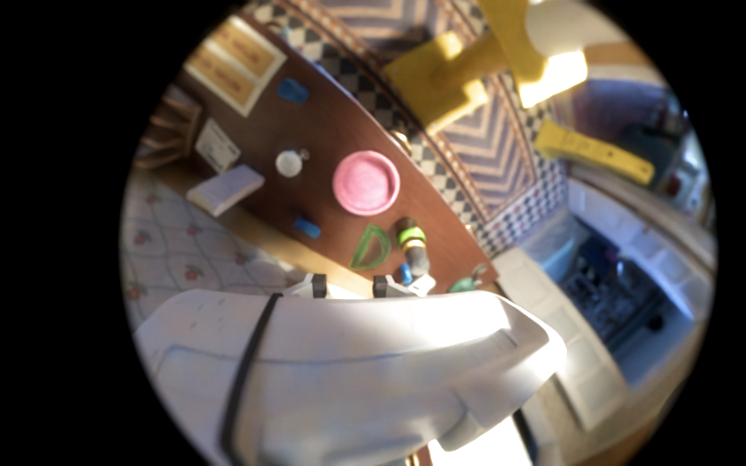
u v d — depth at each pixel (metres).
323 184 0.276
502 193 1.360
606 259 2.126
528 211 1.599
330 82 0.168
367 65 0.573
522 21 0.136
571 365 0.907
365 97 0.696
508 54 0.199
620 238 1.058
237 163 0.187
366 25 0.408
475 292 0.109
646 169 0.421
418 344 0.057
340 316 0.062
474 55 0.332
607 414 0.470
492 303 0.096
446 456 0.216
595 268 2.395
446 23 0.454
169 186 0.101
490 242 1.759
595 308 3.154
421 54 0.575
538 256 2.318
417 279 0.441
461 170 1.139
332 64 0.519
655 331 1.113
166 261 0.083
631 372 1.245
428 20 0.435
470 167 1.137
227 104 0.118
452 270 0.548
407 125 0.863
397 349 0.053
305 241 0.341
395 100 0.744
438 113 0.834
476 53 0.319
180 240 0.111
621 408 0.449
